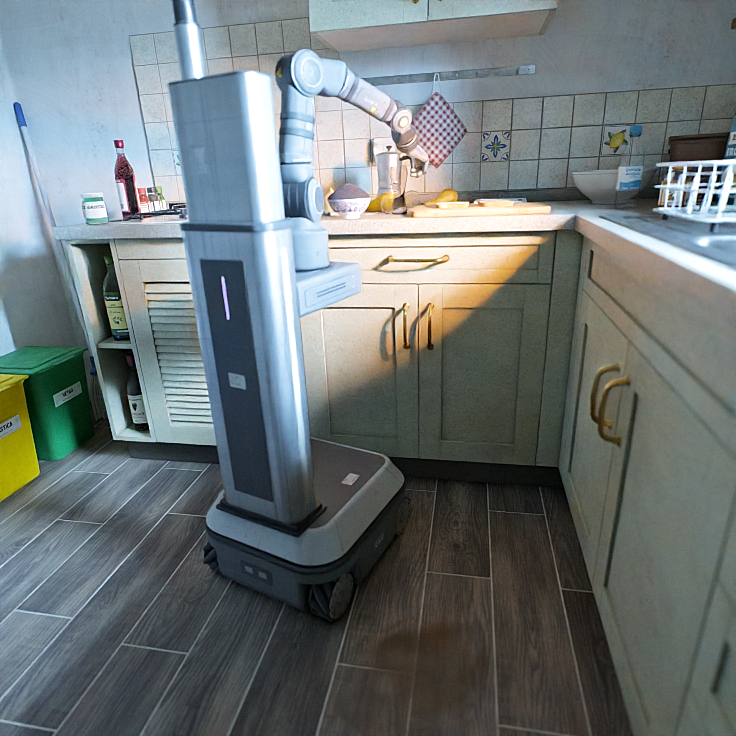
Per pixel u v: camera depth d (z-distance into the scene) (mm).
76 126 2141
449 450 1707
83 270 1755
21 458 1879
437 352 1592
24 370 1916
